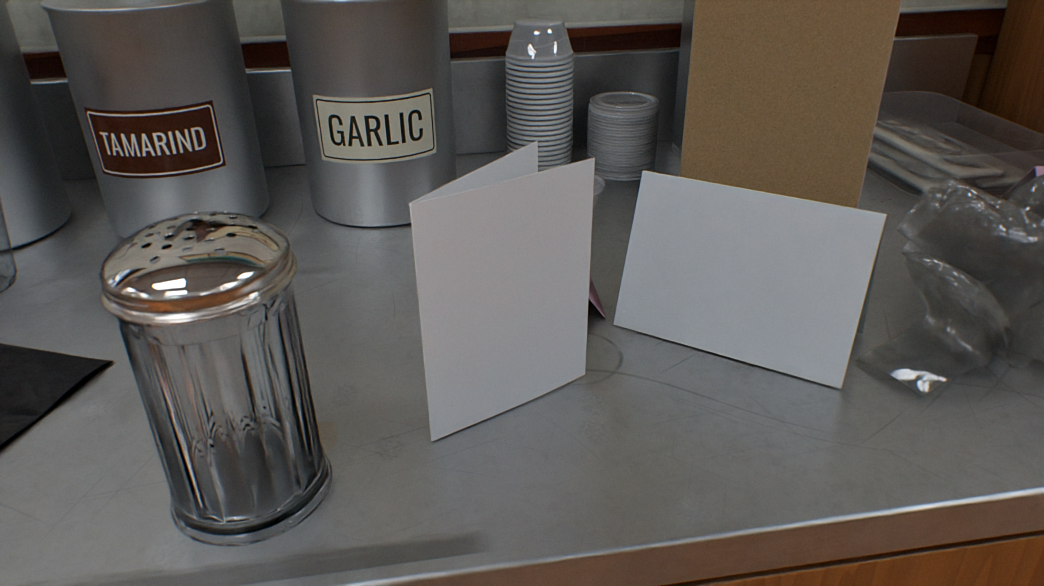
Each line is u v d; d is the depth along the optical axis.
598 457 0.409
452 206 0.365
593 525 0.367
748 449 0.413
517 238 0.395
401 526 0.368
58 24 0.574
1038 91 0.841
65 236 0.666
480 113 0.821
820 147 0.617
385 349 0.503
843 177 0.620
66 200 0.693
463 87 0.805
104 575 0.345
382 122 0.625
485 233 0.382
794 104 0.611
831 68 0.588
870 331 0.514
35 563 0.352
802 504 0.377
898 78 0.879
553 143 0.738
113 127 0.598
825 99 0.600
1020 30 0.857
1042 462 0.401
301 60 0.618
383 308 0.550
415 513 0.375
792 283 0.464
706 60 0.625
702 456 0.408
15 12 0.722
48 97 0.745
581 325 0.453
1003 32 0.881
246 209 0.671
